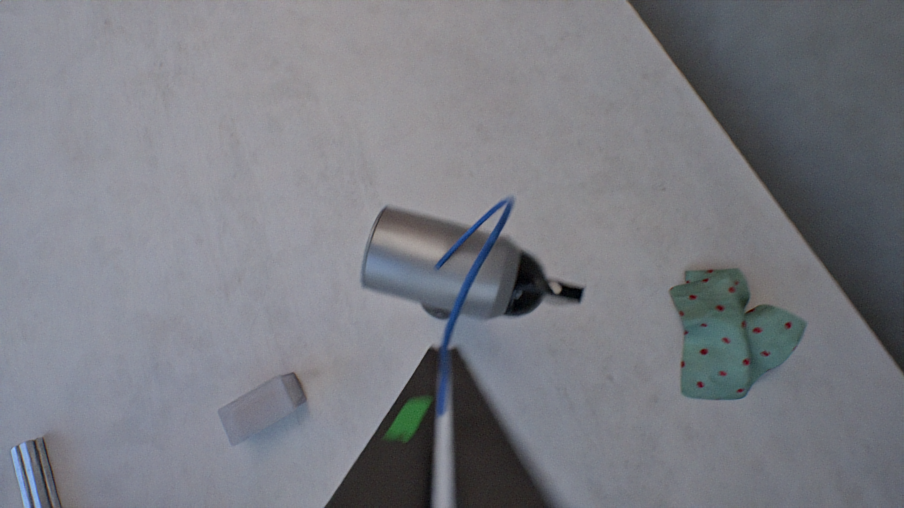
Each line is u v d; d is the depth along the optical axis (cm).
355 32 60.4
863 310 61.6
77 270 51.4
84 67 58.4
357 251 52.5
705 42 65.8
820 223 61.7
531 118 57.3
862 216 55.7
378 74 58.7
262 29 60.3
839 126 53.3
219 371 48.7
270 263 51.9
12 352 49.0
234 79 58.2
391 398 48.3
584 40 60.5
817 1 49.3
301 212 53.6
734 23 60.0
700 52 67.5
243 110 57.1
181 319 50.1
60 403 47.7
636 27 61.2
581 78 59.0
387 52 59.6
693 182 55.3
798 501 46.2
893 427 48.2
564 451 47.1
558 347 49.9
